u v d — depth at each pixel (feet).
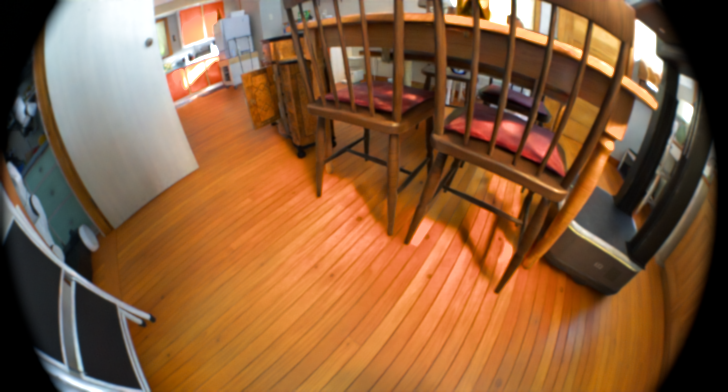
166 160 3.507
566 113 0.853
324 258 2.557
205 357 1.517
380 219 3.006
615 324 1.143
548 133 1.732
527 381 1.192
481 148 1.536
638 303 1.096
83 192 1.927
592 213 1.737
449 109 6.412
